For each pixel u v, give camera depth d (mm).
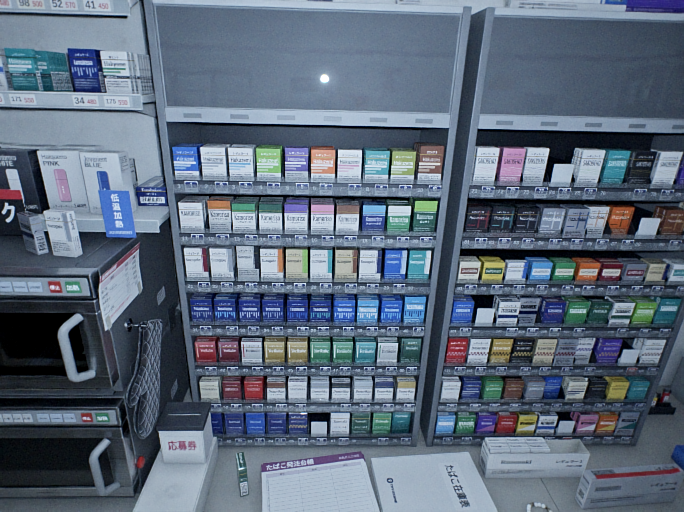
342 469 1234
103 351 930
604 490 1134
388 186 1026
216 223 1075
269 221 1054
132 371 1066
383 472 1219
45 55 940
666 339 1229
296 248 1091
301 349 1195
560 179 1037
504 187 1035
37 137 1245
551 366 1240
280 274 1108
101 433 1014
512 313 1173
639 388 1284
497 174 1044
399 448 1332
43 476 1075
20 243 1019
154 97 987
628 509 1156
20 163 996
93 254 966
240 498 1158
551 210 1065
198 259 1085
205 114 953
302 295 1165
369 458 1294
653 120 987
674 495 1171
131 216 1006
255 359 1203
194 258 1084
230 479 1213
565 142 1283
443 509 1117
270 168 1005
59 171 1019
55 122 1231
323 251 1088
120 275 991
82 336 914
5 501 1133
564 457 1216
